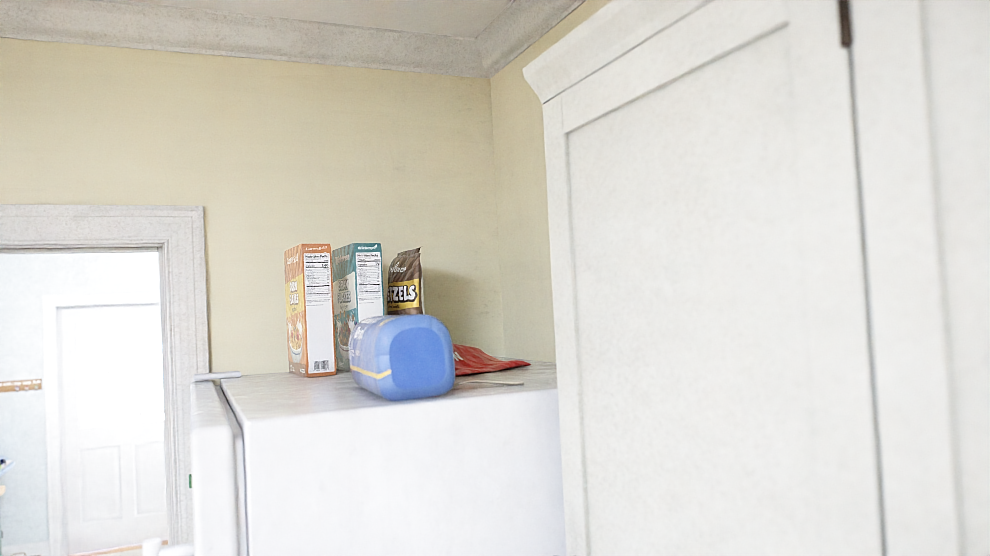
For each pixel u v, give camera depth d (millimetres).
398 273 1714
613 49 887
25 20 1606
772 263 673
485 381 1176
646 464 871
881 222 557
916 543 538
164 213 1720
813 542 638
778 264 667
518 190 1943
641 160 861
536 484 1085
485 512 1050
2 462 5104
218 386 1621
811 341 624
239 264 1795
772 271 674
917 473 536
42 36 1646
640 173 864
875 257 563
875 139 560
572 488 1027
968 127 500
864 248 578
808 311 626
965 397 508
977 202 496
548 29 1744
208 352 1741
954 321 514
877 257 561
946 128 515
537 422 1091
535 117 1835
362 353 1150
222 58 1806
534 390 1102
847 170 584
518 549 1068
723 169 731
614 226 920
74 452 5915
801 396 646
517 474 1074
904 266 540
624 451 915
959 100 506
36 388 5723
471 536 1040
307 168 1874
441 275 2003
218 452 913
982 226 494
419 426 1018
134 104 1721
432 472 1022
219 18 1750
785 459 666
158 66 1746
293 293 1634
